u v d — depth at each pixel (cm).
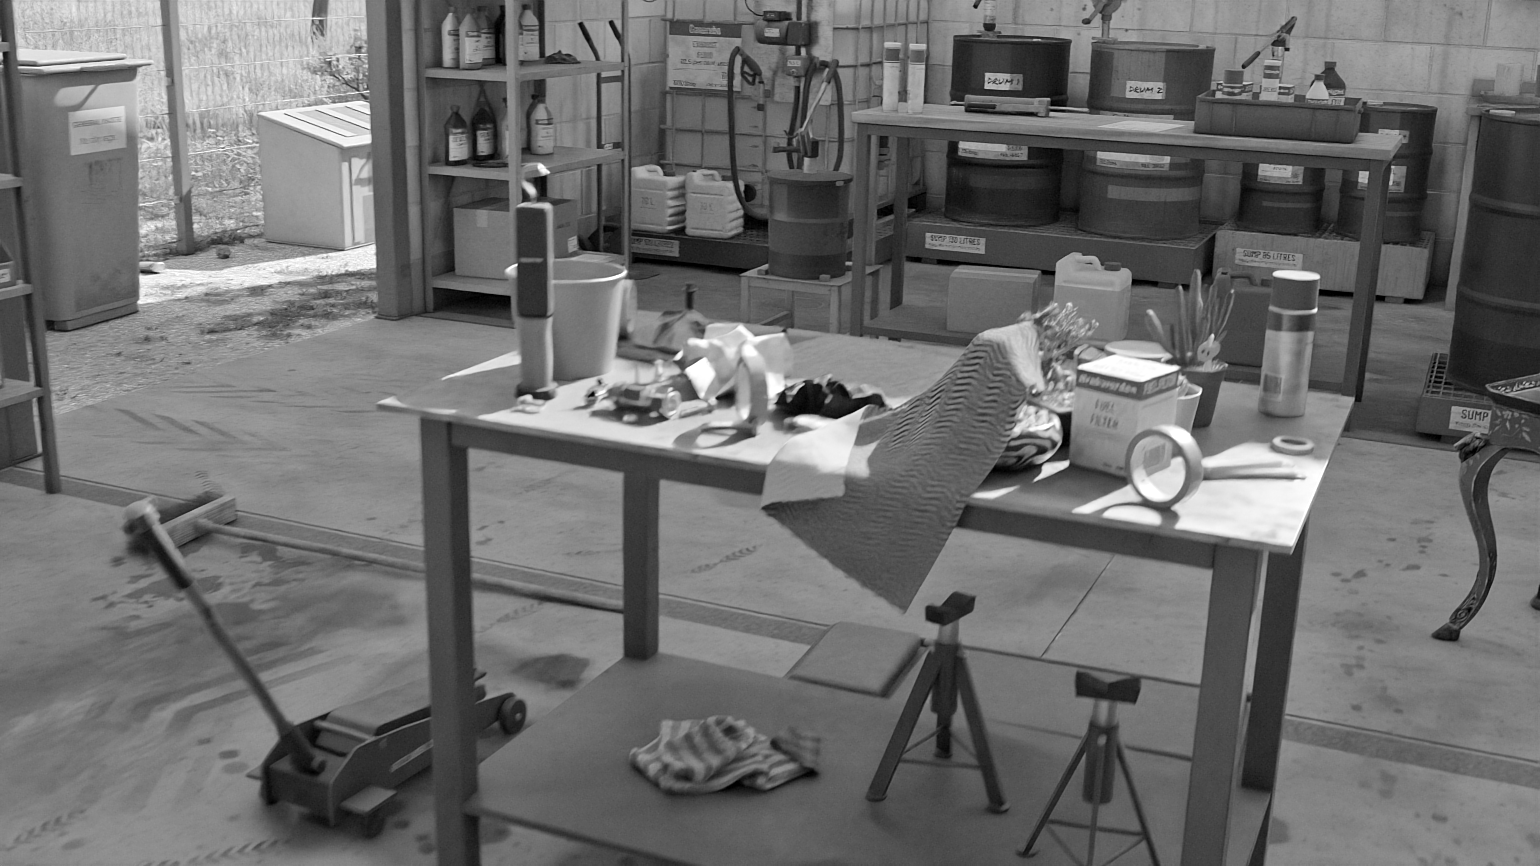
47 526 421.3
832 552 206.3
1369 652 364.7
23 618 364.2
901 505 200.6
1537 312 510.1
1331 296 756.1
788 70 752.4
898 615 379.0
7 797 288.3
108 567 395.1
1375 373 615.2
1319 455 216.8
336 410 532.0
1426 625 380.4
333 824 275.8
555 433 219.5
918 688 251.3
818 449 208.7
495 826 283.8
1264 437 224.4
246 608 372.6
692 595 387.7
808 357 259.8
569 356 243.7
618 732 272.4
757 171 784.6
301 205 810.2
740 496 458.6
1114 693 221.6
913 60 571.6
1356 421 549.6
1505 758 316.8
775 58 764.7
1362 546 431.3
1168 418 207.0
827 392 225.3
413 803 290.7
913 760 252.2
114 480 458.3
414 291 668.2
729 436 218.5
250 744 310.2
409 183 655.3
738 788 255.2
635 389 226.5
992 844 240.8
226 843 275.9
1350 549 428.9
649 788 254.5
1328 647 366.9
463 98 680.8
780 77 766.0
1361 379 571.8
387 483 461.8
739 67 773.4
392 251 653.2
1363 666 357.0
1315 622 380.7
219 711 323.1
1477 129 708.1
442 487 234.6
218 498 425.5
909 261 813.8
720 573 401.8
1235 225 818.6
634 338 266.7
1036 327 219.0
